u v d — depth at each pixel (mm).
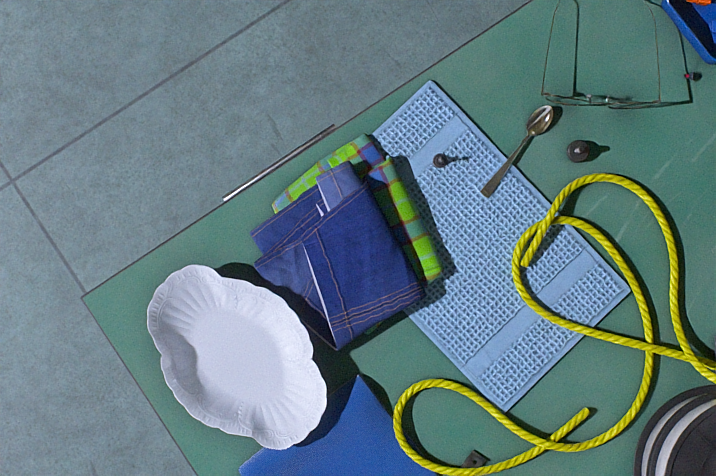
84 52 2317
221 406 1430
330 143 1459
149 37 2319
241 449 1446
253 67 2317
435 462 1445
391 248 1414
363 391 1434
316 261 1431
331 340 1440
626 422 1437
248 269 1453
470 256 1450
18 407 2293
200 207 2307
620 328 1451
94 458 2290
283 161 1561
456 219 1453
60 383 2295
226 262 1454
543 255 1451
